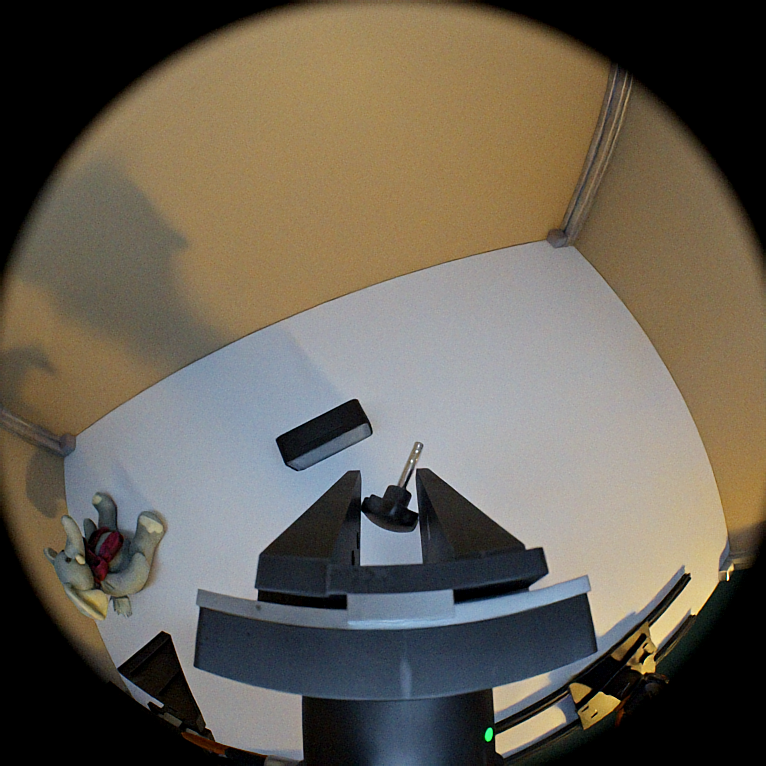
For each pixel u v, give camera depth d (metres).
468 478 0.443
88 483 0.441
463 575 0.059
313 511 0.100
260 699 0.292
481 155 0.386
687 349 0.424
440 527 0.087
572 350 0.522
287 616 0.055
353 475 0.150
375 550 0.407
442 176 0.410
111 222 0.228
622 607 0.327
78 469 0.453
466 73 0.234
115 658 0.269
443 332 0.543
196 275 0.387
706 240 0.269
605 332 0.538
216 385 0.520
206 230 0.333
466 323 0.549
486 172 0.423
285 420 0.489
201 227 0.325
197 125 0.195
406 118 0.296
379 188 0.397
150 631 0.326
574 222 0.565
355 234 0.464
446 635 0.052
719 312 0.306
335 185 0.366
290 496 0.441
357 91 0.239
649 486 0.409
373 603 0.055
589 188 0.463
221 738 0.225
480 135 0.347
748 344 0.249
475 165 0.403
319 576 0.063
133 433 0.487
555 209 0.556
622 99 0.221
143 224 0.265
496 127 0.335
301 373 0.521
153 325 0.415
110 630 0.304
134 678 0.078
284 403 0.501
